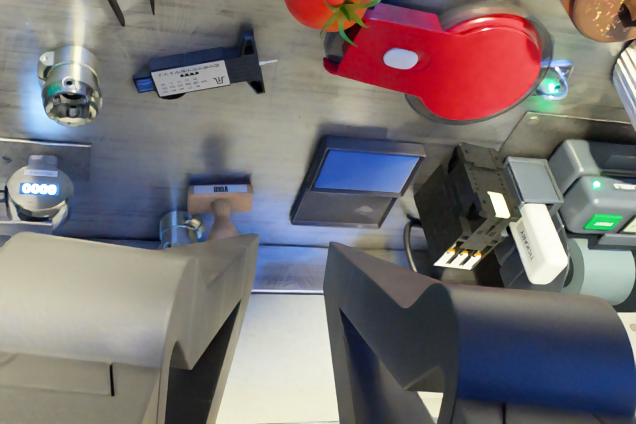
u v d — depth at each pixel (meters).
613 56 0.648
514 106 0.639
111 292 0.075
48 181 0.614
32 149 0.630
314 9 0.489
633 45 0.631
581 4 0.495
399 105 0.658
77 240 0.082
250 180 0.712
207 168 0.689
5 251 0.077
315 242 0.813
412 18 0.551
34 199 0.600
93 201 0.703
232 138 0.661
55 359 0.073
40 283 0.075
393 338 0.100
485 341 0.077
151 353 0.074
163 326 0.074
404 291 0.108
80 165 0.653
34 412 0.064
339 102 0.644
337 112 0.654
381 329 0.106
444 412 0.079
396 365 0.097
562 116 0.699
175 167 0.681
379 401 0.119
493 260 0.878
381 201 0.765
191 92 0.610
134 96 0.605
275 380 0.705
